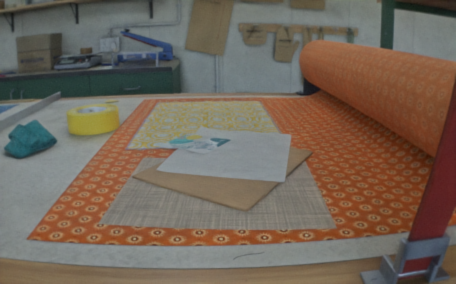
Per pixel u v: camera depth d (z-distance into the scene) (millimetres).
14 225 425
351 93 773
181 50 2910
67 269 348
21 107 1185
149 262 370
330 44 999
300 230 429
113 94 2400
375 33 2899
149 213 470
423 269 314
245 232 428
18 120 986
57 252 376
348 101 834
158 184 551
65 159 671
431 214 277
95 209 479
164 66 2357
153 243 404
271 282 338
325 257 374
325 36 2904
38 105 1125
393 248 379
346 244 395
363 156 676
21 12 2732
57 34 2507
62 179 578
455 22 2863
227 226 439
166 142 765
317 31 2872
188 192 524
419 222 281
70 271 345
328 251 384
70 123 836
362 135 792
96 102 1218
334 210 474
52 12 2753
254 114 1006
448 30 2889
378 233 411
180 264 368
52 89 2369
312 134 822
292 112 1036
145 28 2841
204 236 420
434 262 306
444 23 2868
